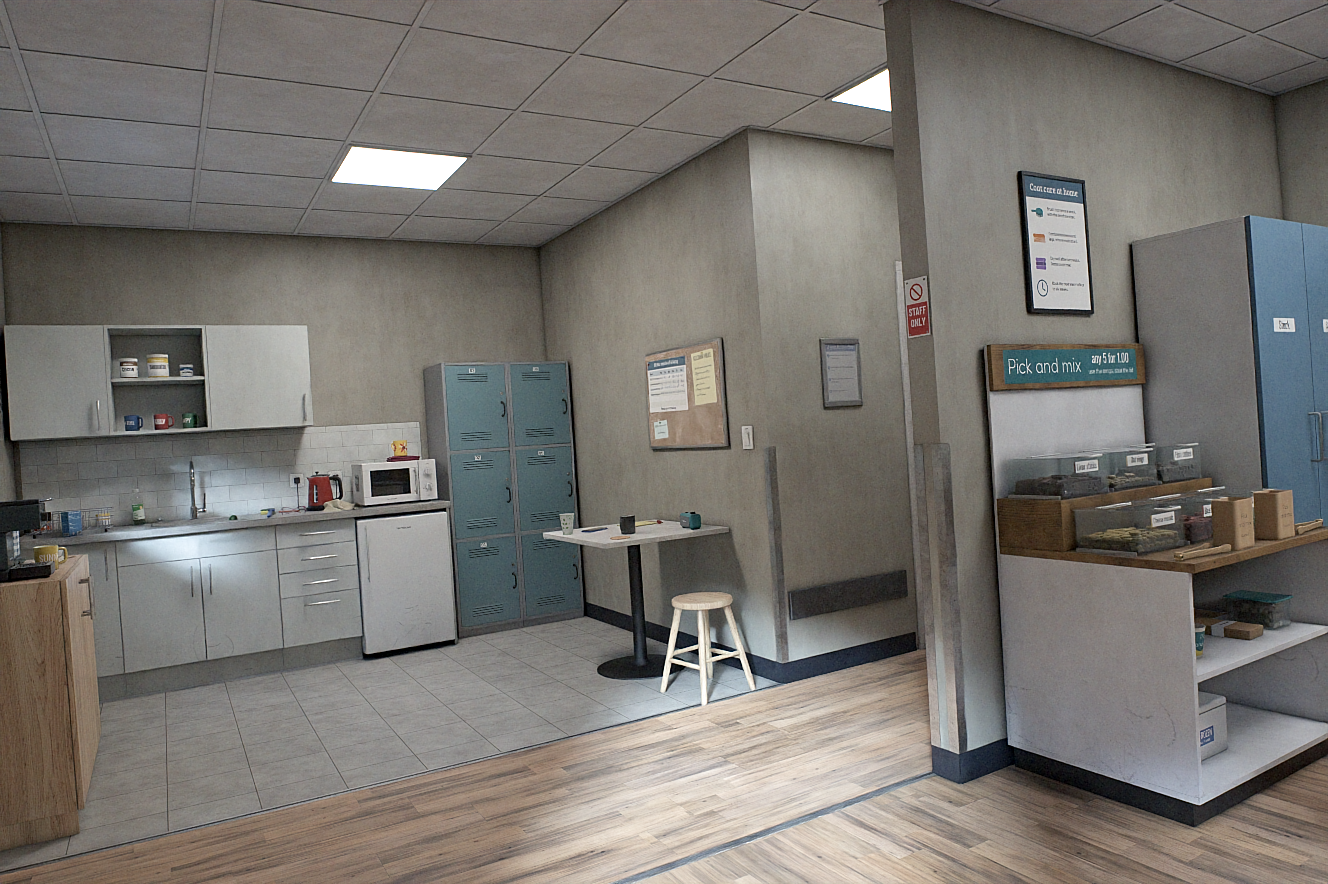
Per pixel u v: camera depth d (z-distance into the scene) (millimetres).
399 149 4167
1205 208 3805
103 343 4815
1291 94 4091
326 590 5130
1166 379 3399
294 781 3324
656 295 5045
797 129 4290
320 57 3158
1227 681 3217
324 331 5724
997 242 3097
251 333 5200
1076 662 2773
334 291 5763
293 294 5635
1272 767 2718
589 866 2520
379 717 4076
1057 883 2248
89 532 4723
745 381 4337
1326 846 2313
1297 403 3228
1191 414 3322
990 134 3099
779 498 4226
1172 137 3692
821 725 3585
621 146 4377
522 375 5924
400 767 3410
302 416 5329
